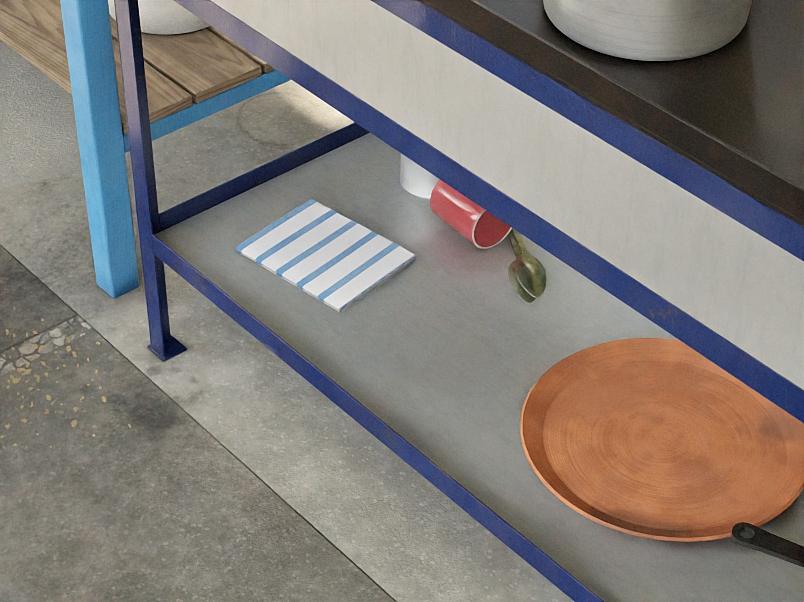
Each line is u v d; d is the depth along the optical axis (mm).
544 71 1616
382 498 2375
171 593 2241
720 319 1578
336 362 2280
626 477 2111
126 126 2539
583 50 1641
